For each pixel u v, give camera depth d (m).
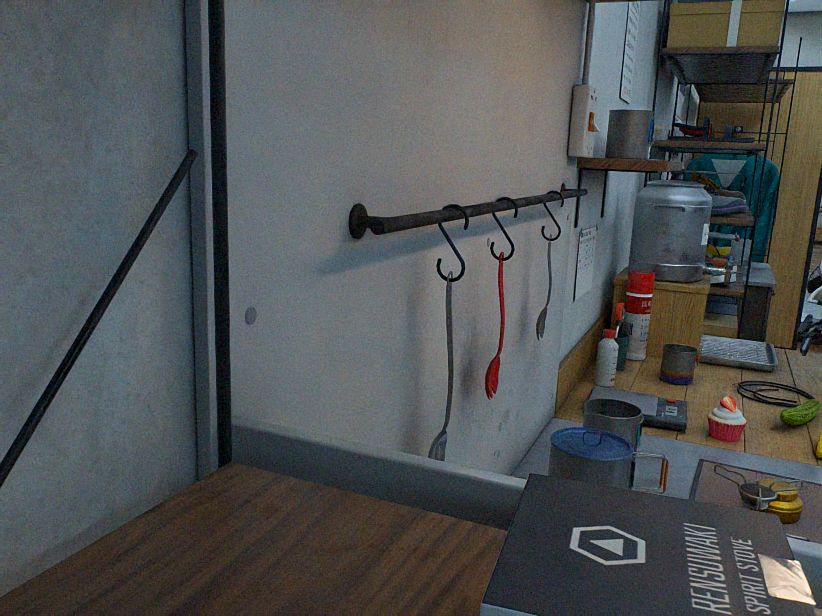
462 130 0.755
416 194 0.664
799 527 1.021
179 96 0.385
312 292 0.515
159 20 0.365
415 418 0.734
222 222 0.374
